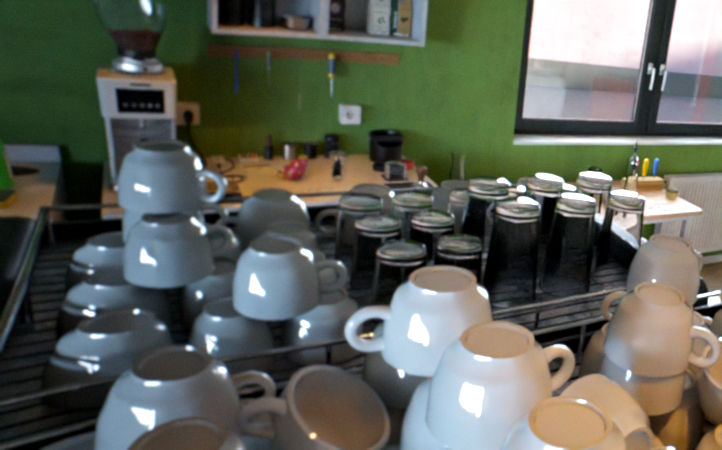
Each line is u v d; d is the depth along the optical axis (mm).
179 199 664
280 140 2874
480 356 429
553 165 3838
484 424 425
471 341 448
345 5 2766
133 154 648
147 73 2218
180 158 665
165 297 670
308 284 653
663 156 4366
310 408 521
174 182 657
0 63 2254
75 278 684
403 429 493
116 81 2109
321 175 2769
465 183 1102
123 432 420
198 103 2593
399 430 566
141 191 643
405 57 3103
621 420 505
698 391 648
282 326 689
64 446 449
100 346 553
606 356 623
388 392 548
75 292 622
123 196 647
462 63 3289
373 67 3027
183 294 683
